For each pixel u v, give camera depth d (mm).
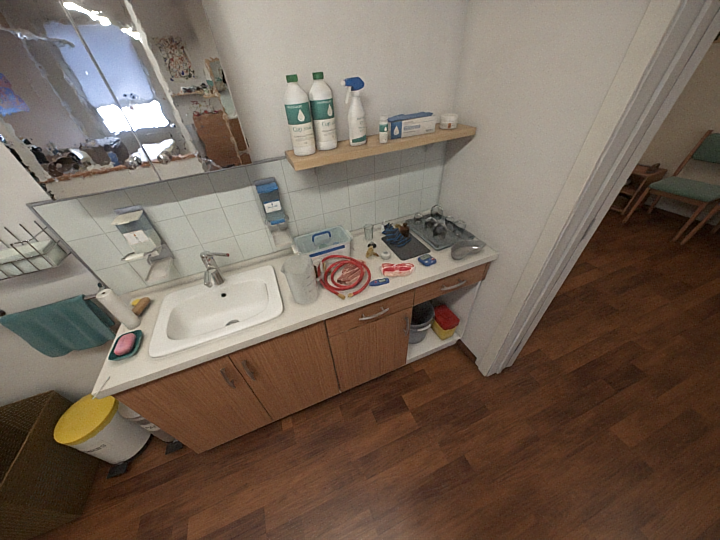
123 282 1143
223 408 1172
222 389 1092
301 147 969
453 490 1203
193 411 1106
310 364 1224
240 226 1191
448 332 1654
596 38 705
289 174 1137
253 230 1226
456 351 1759
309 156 983
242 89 916
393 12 948
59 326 1071
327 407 1542
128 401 936
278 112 996
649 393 1455
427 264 1182
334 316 1085
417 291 1201
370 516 1158
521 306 1188
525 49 876
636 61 640
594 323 1841
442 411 1472
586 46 729
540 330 1833
